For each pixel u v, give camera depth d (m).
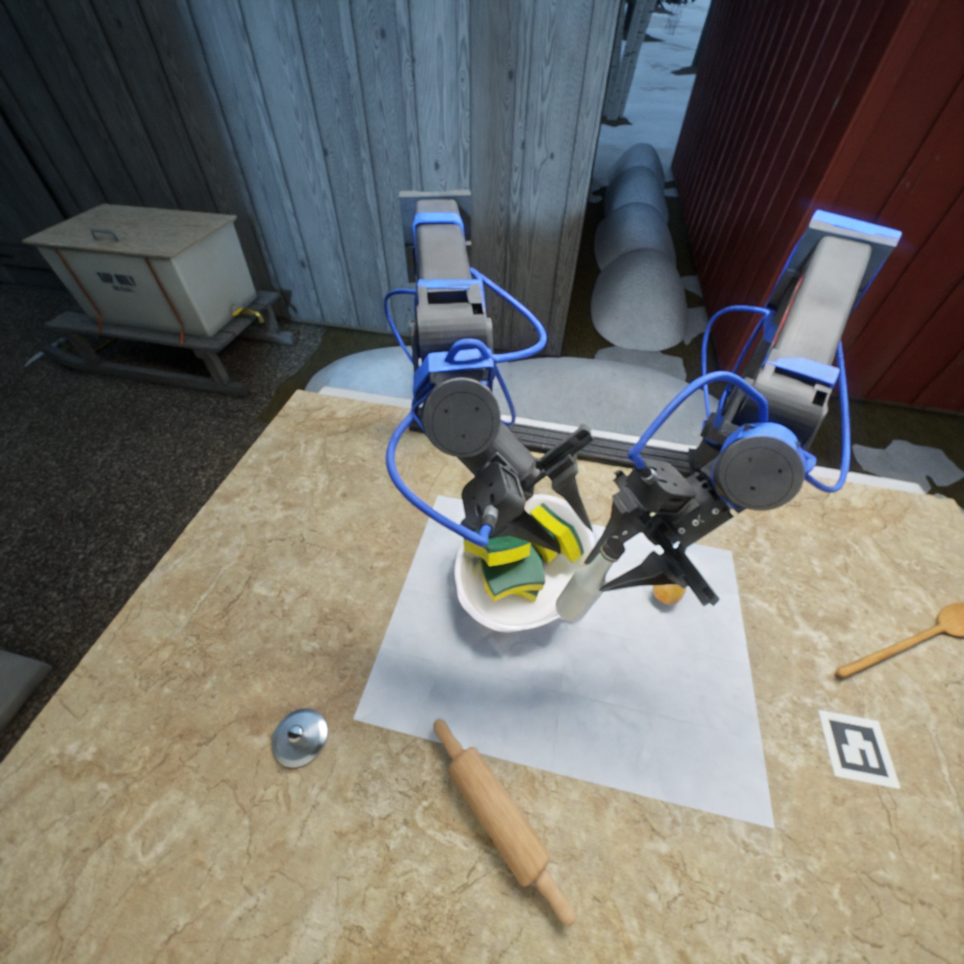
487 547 0.616
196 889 0.462
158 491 1.913
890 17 1.450
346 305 2.675
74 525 1.787
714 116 3.617
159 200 2.425
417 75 1.790
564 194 1.996
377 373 2.234
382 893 0.464
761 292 2.146
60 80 2.070
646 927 0.450
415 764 0.543
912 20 1.388
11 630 1.497
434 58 1.739
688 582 0.424
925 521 0.803
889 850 0.492
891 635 0.660
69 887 0.459
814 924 0.451
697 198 3.789
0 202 2.651
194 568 0.715
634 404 2.097
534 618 0.657
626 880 0.474
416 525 0.778
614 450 0.881
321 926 0.446
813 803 0.521
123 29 1.870
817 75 1.944
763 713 0.587
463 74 1.748
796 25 2.230
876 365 2.251
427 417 0.341
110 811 0.504
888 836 0.500
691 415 2.106
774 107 2.390
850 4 1.747
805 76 2.036
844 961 0.433
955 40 1.404
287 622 0.659
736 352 2.355
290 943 0.437
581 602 0.493
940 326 2.049
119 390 2.368
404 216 0.529
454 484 0.842
